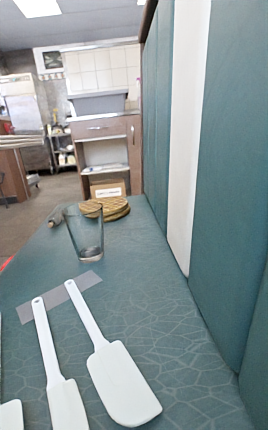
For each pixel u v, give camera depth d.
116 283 0.393
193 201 0.316
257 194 0.160
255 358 0.170
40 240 0.602
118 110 1.849
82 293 0.377
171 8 0.363
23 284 0.420
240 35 0.168
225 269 0.213
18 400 0.212
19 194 2.819
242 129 0.172
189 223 0.332
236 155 0.183
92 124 1.822
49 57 4.727
